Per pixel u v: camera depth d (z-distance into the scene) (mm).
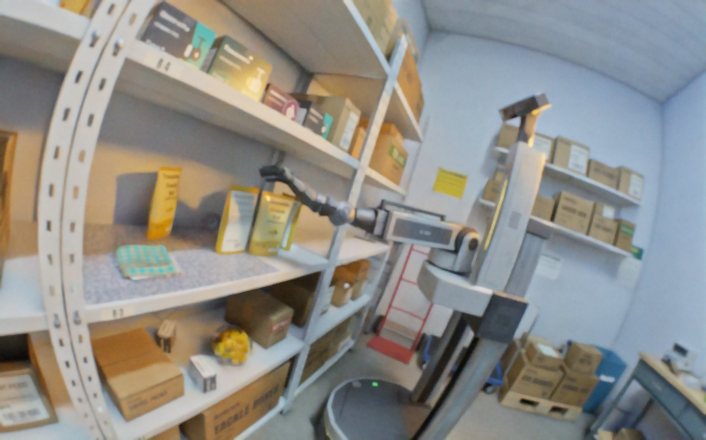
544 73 2049
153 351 558
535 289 2067
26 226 298
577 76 1896
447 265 934
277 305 1059
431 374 1157
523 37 1977
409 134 1754
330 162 1081
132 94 502
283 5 632
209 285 527
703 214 821
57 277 206
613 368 1314
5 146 143
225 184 995
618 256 1726
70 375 211
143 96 509
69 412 252
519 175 750
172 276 486
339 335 1794
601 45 1422
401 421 1025
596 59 1637
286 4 626
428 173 2513
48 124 327
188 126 754
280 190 1330
